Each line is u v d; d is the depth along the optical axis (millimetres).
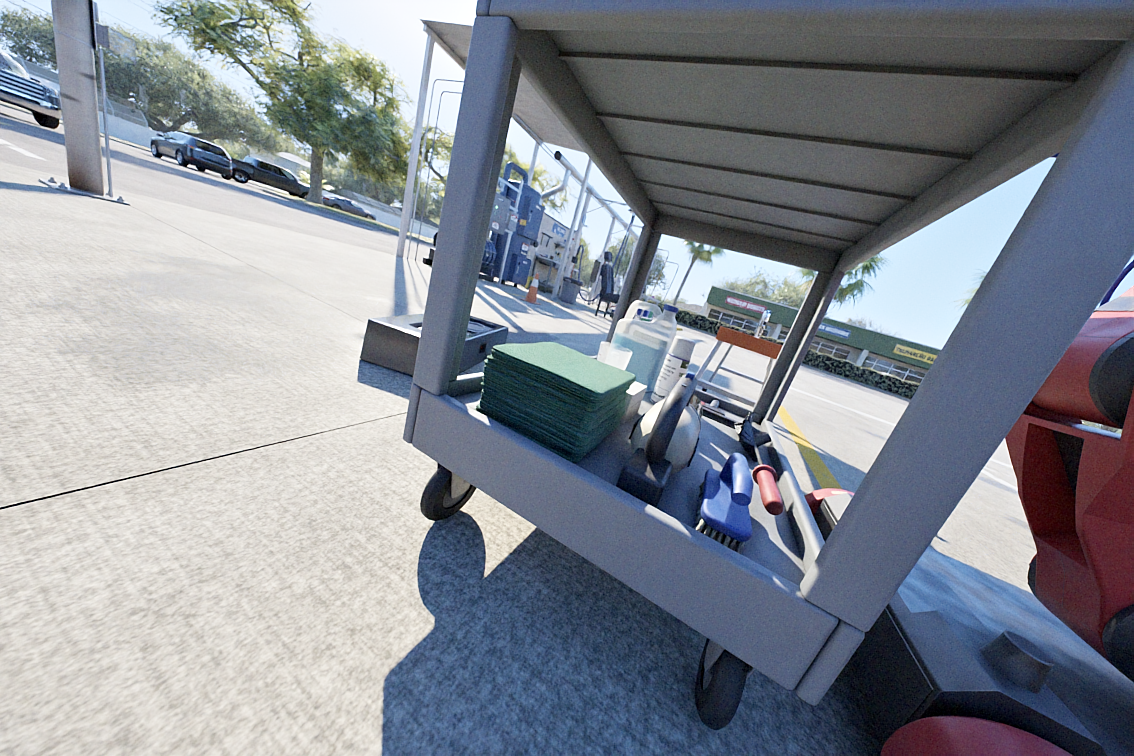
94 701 285
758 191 710
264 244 2662
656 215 1099
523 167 26841
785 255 971
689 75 440
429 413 478
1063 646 515
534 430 473
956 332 249
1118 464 380
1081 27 207
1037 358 227
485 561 533
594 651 452
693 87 460
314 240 3977
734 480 384
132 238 1661
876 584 281
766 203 752
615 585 567
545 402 466
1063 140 289
